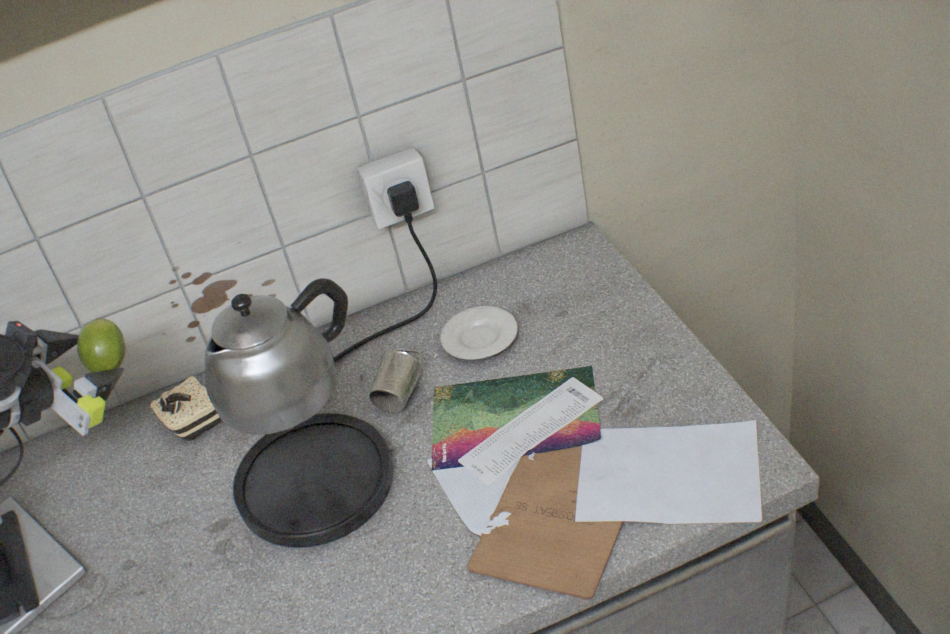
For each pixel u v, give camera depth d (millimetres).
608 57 1459
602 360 1374
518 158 1494
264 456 1329
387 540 1213
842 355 1787
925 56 1267
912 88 1321
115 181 1294
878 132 1438
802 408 2019
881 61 1364
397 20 1310
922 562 1747
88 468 1399
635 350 1376
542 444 1274
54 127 1224
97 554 1274
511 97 1433
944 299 1429
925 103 1306
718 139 1612
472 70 1388
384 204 1414
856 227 1593
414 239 1444
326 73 1317
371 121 1379
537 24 1381
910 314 1530
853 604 2011
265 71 1285
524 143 1483
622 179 1591
